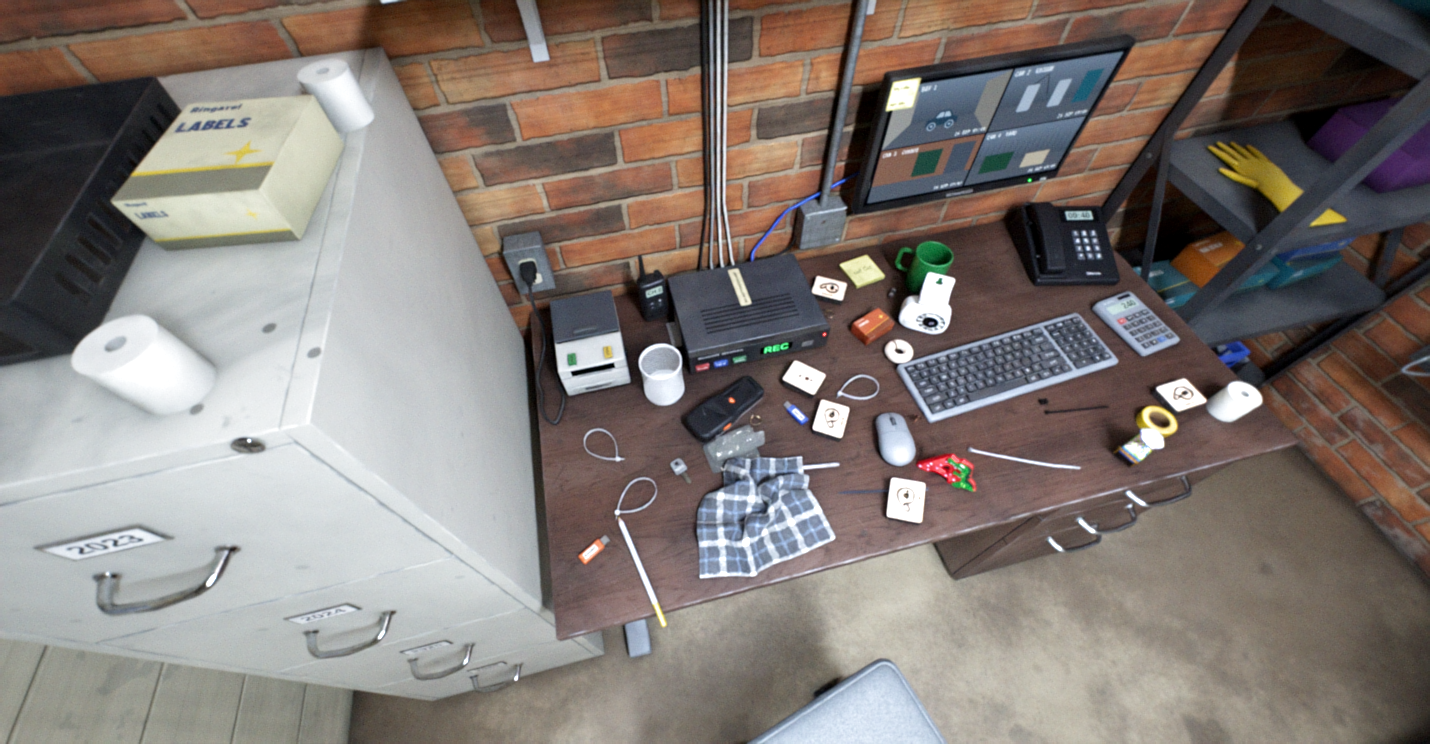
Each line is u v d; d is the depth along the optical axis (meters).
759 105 0.972
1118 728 1.380
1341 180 0.957
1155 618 1.521
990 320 1.194
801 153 1.076
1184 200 1.504
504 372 1.054
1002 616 1.534
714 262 1.262
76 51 0.689
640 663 1.490
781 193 1.145
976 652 1.485
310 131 0.562
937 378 1.085
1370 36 0.888
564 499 0.985
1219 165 1.226
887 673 1.065
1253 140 1.276
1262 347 1.846
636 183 1.041
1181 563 1.603
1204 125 1.284
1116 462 0.999
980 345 1.125
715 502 0.949
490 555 0.756
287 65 0.733
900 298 1.237
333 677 1.022
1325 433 1.723
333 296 0.491
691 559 0.919
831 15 0.875
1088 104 1.039
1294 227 1.037
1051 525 1.206
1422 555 1.559
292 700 1.246
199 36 0.706
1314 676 1.433
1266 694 1.413
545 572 1.042
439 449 0.656
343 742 1.386
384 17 0.737
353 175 0.590
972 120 1.004
